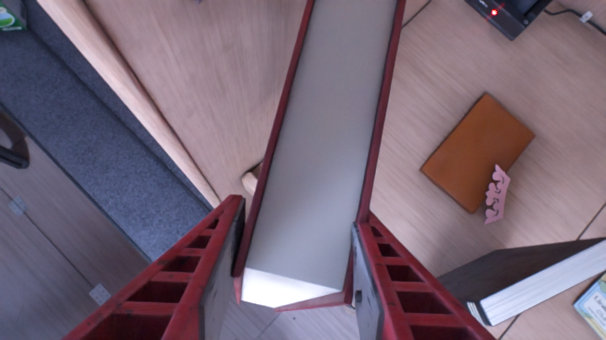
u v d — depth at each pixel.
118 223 0.904
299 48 0.127
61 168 0.928
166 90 0.235
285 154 0.120
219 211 0.117
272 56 0.316
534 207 0.558
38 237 1.304
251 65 0.299
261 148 0.499
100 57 0.170
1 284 1.267
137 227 0.892
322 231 0.115
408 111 0.575
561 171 0.572
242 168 0.500
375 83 0.131
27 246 1.296
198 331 0.076
